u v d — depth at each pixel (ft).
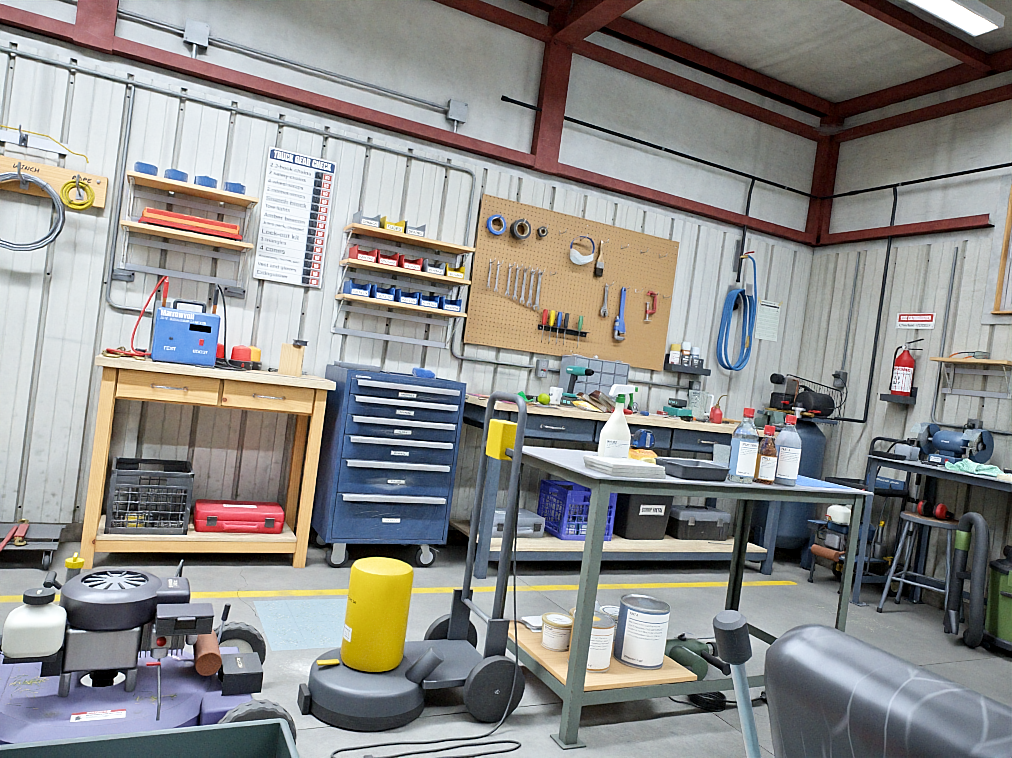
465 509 14.107
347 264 12.260
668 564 14.792
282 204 12.162
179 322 10.486
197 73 11.370
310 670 7.144
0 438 10.697
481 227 13.746
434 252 13.458
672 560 15.186
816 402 15.648
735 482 7.812
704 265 16.292
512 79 13.922
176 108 11.408
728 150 16.370
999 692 9.976
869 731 1.393
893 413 15.402
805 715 1.533
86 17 10.616
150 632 5.919
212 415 11.961
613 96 14.962
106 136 11.022
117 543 10.274
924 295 15.077
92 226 11.020
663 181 15.676
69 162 10.831
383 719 6.786
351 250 12.522
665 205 15.721
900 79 15.684
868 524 13.570
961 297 14.384
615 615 8.382
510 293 14.113
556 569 13.291
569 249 14.625
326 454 11.946
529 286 14.285
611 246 15.061
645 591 12.624
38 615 5.345
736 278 16.723
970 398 14.016
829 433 16.764
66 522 11.147
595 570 6.977
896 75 15.491
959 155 14.776
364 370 11.787
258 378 10.825
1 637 6.379
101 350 11.190
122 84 11.061
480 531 12.134
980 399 13.863
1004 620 11.513
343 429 11.365
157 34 11.253
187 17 11.420
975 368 13.999
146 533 10.510
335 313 12.702
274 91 11.840
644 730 7.517
